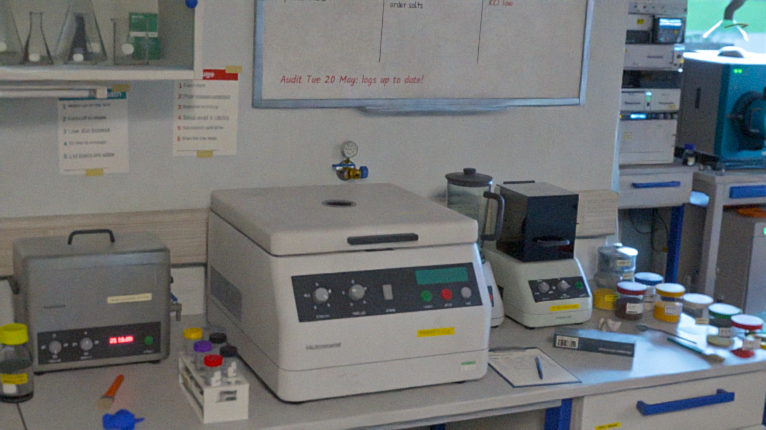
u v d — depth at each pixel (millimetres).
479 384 2326
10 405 2095
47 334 2217
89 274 2230
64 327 2231
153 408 2118
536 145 3005
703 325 2711
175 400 2162
